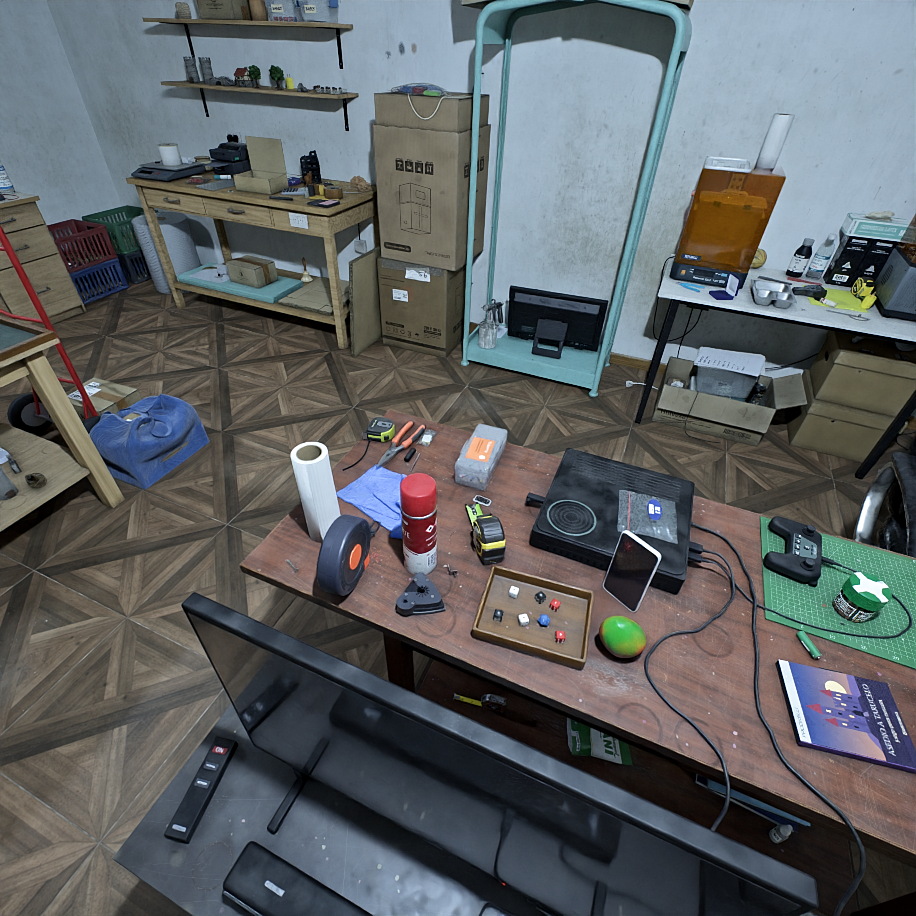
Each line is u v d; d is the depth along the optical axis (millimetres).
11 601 1758
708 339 2901
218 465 2342
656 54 2274
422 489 873
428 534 926
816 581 996
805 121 2206
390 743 615
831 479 2392
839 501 2275
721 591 989
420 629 906
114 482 2081
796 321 2124
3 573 1846
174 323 3466
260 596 1802
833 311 2130
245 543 1988
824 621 939
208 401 2745
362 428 2596
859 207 2300
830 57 2064
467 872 830
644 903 579
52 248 3243
